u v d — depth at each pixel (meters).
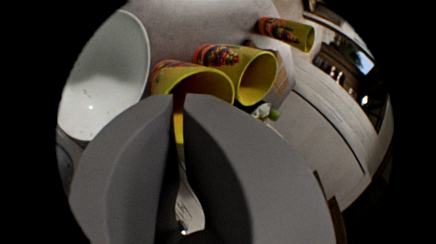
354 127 0.637
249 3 0.078
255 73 0.150
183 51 0.127
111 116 0.087
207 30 0.114
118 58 0.057
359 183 0.304
